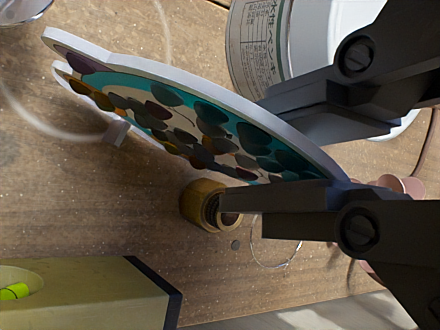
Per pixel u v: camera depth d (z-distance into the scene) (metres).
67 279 0.176
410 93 0.092
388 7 0.086
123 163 0.212
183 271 0.252
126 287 0.181
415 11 0.075
